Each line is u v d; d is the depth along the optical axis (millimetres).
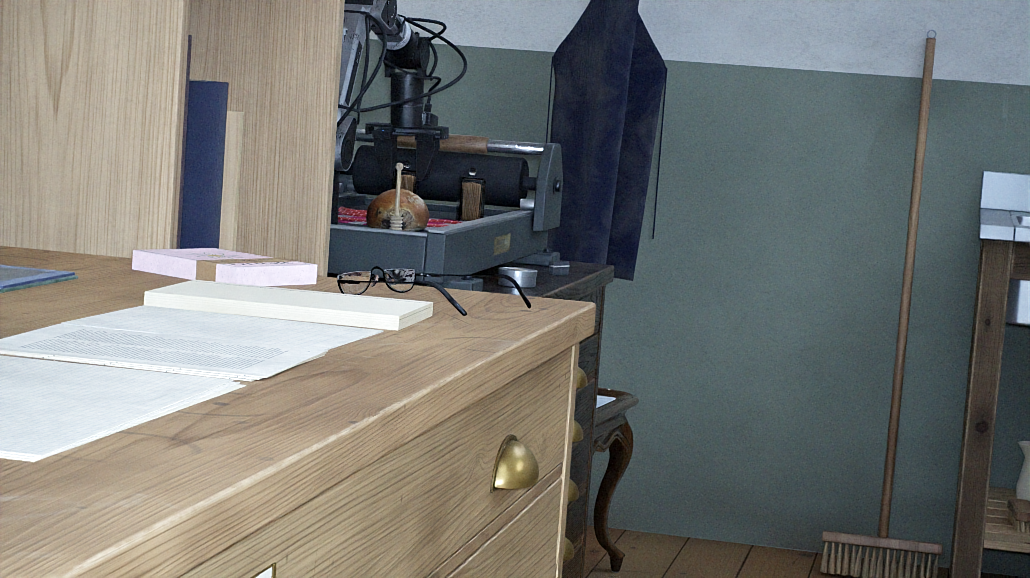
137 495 988
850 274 5001
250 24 2690
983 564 4991
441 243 3039
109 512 948
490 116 5162
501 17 5134
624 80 4918
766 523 5098
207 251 2034
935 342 4971
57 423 1150
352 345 1571
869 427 5023
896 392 4838
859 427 5028
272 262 1972
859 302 5002
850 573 4818
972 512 4310
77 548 876
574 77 5064
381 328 1683
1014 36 4871
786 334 5047
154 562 928
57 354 1396
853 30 4950
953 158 4925
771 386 5066
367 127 3627
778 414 5068
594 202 4941
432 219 3504
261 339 1559
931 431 4991
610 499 4670
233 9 2693
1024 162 4890
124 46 2159
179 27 2144
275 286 1939
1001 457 4961
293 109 2687
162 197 2164
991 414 4285
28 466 1037
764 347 5062
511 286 3264
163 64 2151
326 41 2670
